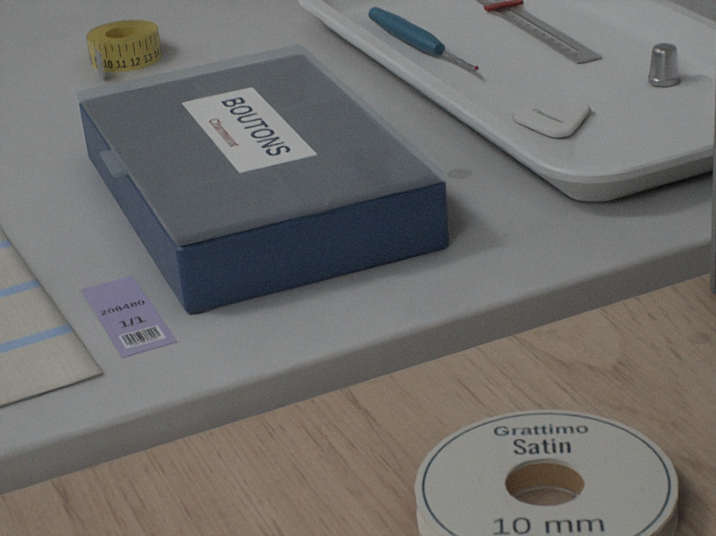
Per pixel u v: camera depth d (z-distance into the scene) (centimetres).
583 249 73.7
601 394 63.0
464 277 72.3
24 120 93.3
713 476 57.7
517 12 101.1
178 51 101.5
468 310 69.7
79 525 58.2
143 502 59.2
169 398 65.3
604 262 72.4
